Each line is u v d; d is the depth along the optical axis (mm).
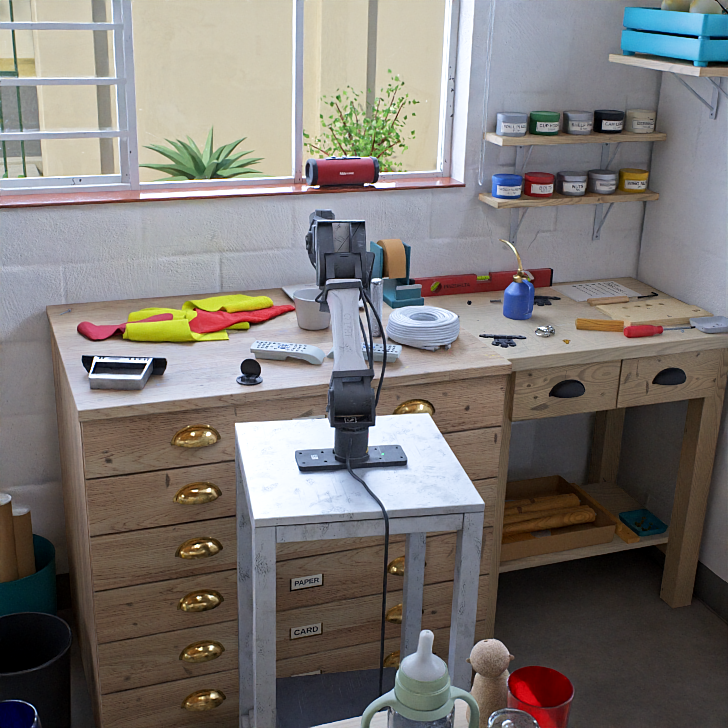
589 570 3293
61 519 2922
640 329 2737
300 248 2894
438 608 2579
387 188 2905
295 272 2912
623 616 3065
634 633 2988
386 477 1899
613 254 3254
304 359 2382
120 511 2199
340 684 2233
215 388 2208
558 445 3433
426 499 1826
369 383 1921
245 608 2215
